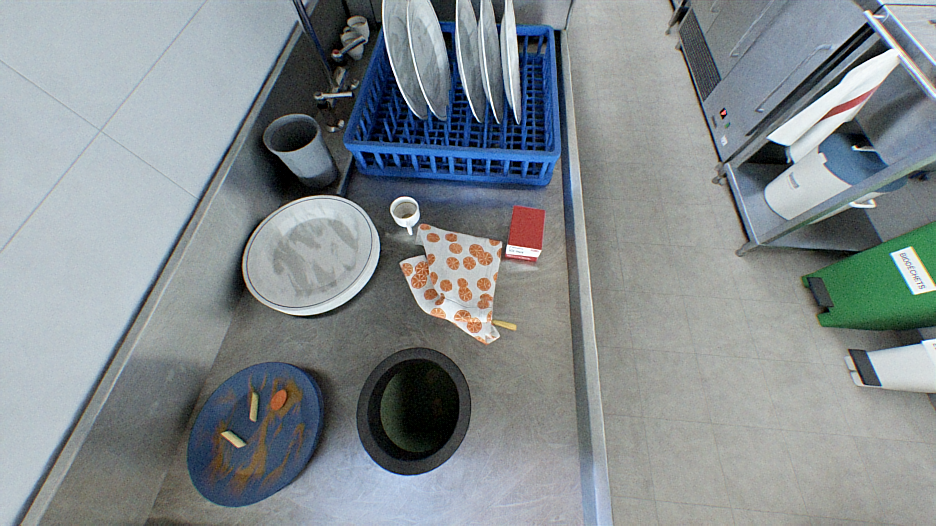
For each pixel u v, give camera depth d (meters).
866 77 1.037
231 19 0.590
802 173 1.436
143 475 0.459
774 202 1.580
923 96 1.022
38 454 0.369
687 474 1.238
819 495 1.211
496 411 0.531
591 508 0.459
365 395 0.536
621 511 1.187
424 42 0.713
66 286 0.382
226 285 0.582
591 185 1.857
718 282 1.590
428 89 0.726
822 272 1.484
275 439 0.497
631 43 2.460
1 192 0.327
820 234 1.540
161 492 0.483
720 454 1.268
